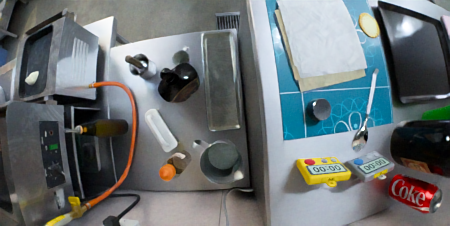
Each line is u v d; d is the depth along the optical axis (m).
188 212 0.446
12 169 0.216
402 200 0.237
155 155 0.607
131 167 0.605
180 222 0.392
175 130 0.611
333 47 0.288
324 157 0.286
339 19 0.290
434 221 0.174
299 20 0.290
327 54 0.287
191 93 0.582
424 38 0.302
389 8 0.302
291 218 0.289
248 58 0.421
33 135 0.297
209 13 1.130
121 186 0.601
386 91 0.297
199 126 0.611
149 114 0.570
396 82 0.291
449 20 0.300
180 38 0.626
